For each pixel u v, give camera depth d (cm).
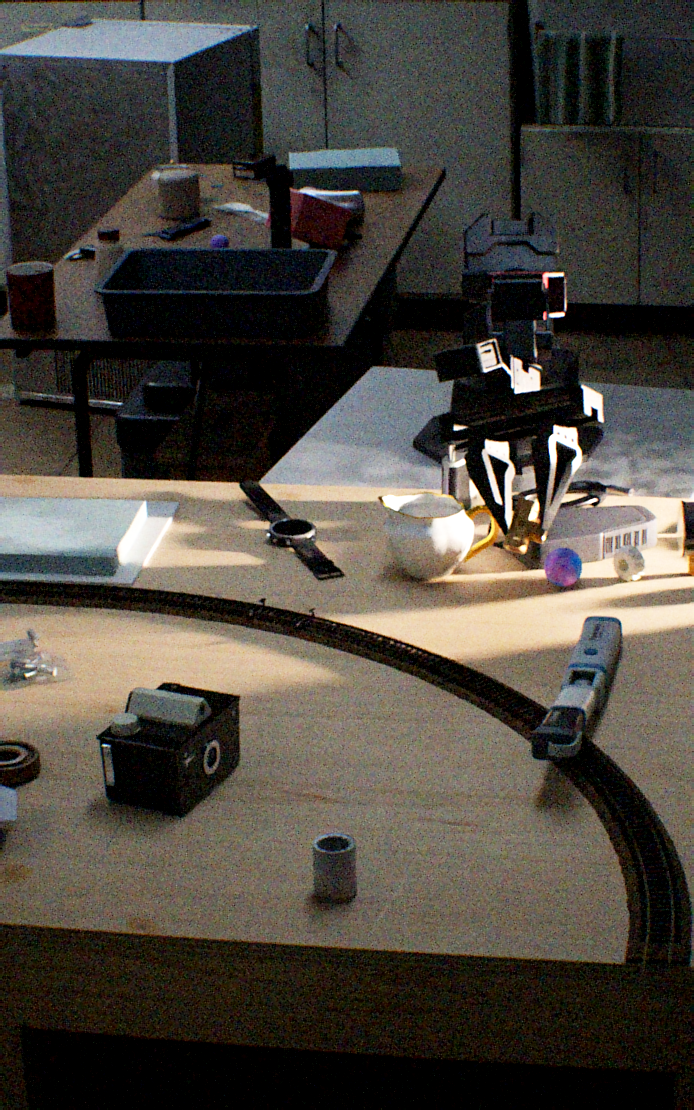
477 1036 185.6
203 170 535.5
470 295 262.0
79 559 248.9
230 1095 245.3
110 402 622.7
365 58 656.6
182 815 204.1
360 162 516.6
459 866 195.3
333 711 221.1
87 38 615.8
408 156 664.0
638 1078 237.2
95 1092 247.8
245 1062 243.6
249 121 625.5
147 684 227.0
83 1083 247.6
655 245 661.6
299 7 654.6
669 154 652.5
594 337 672.9
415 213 498.2
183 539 258.6
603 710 219.8
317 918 188.6
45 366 626.7
